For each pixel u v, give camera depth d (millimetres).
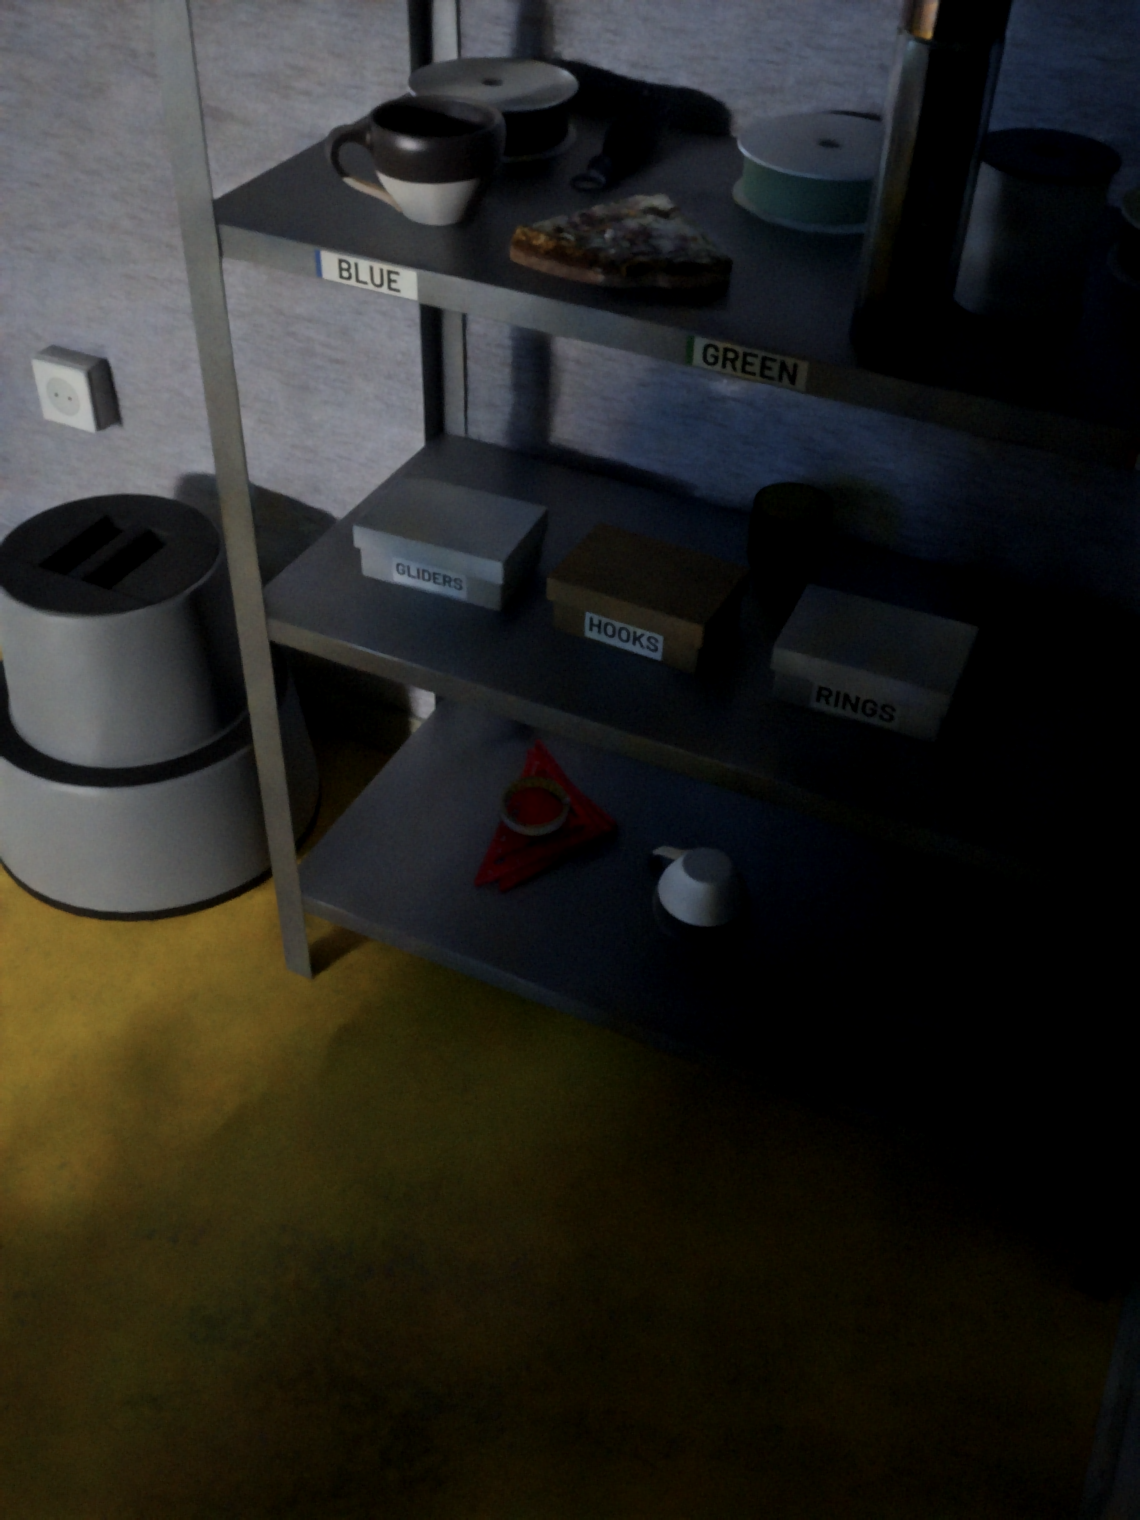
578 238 1145
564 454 1675
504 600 1459
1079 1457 1377
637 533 1570
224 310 1237
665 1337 1455
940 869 1605
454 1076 1681
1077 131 1254
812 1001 1594
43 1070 1672
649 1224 1547
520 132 1298
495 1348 1442
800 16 1295
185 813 1769
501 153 1175
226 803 1796
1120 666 1417
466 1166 1593
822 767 1297
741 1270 1510
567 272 1123
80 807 1741
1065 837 1239
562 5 1379
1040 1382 1430
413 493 1503
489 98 1297
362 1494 1336
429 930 1656
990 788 1282
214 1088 1660
